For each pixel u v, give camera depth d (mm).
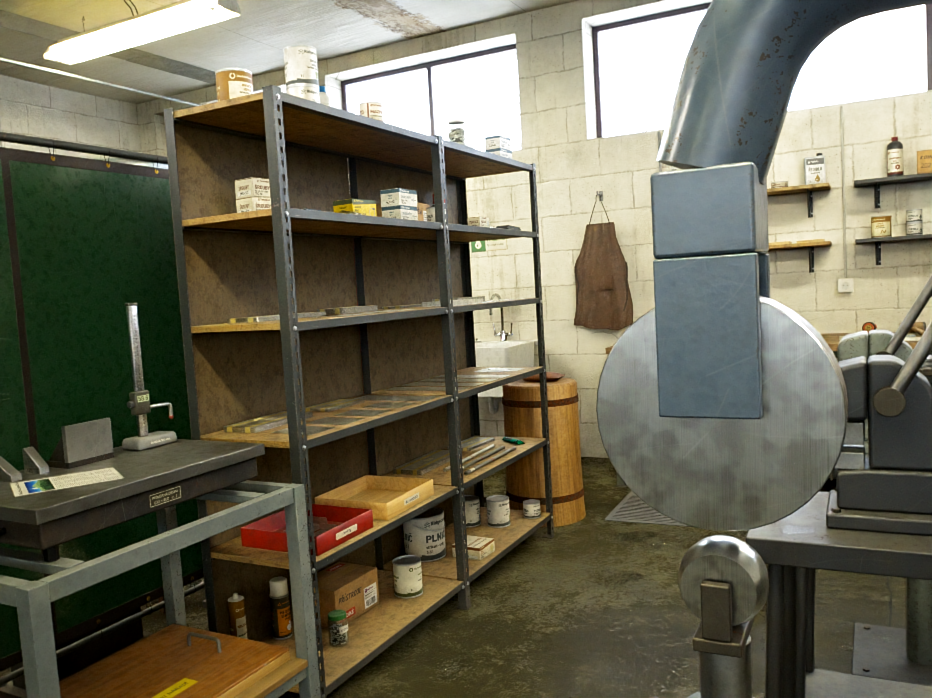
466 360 4051
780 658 1219
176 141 2377
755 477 637
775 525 1252
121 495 1631
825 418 608
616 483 4903
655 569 3417
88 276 2518
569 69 5472
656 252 637
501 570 3517
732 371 618
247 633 2613
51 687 1417
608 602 3096
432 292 3749
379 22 5579
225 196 2555
